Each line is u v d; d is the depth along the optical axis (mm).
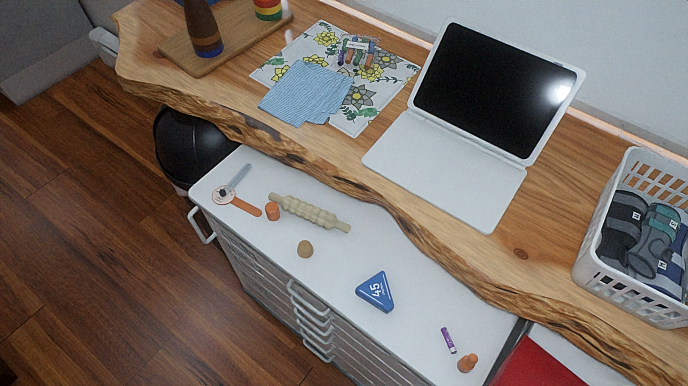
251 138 862
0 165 1706
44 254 1493
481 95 780
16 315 1373
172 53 937
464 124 803
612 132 849
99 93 1940
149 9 1056
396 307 736
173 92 911
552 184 776
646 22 689
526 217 736
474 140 809
